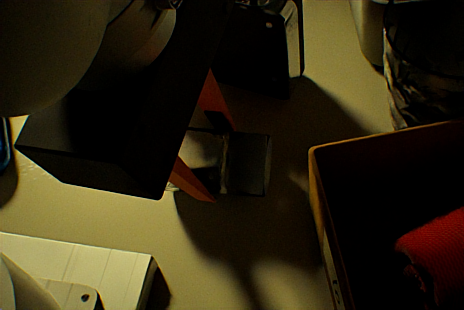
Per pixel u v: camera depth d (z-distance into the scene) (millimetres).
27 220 390
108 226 379
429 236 286
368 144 311
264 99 422
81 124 237
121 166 224
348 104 409
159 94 241
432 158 334
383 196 360
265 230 361
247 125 411
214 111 356
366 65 428
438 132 311
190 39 259
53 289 336
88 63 171
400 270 313
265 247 355
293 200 371
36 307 283
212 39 279
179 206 380
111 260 347
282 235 358
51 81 159
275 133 403
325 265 330
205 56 274
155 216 378
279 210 368
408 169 341
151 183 244
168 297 345
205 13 269
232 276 347
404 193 359
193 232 368
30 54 146
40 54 147
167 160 251
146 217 379
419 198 355
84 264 348
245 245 357
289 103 417
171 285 349
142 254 347
